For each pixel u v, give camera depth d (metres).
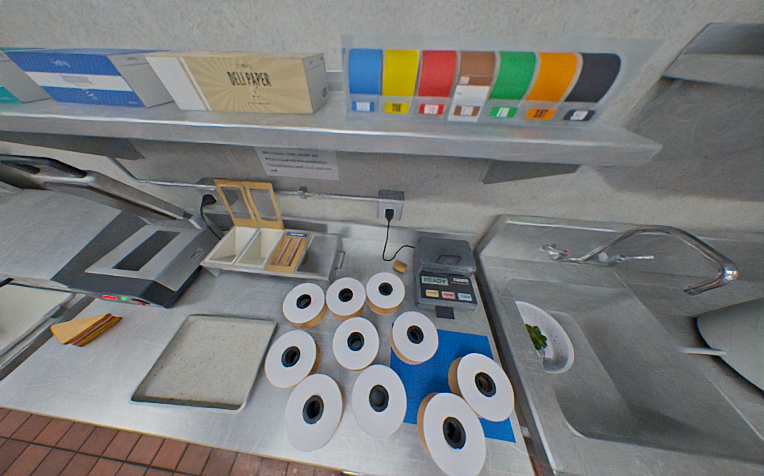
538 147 0.273
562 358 0.772
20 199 0.824
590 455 0.445
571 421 0.686
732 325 0.561
